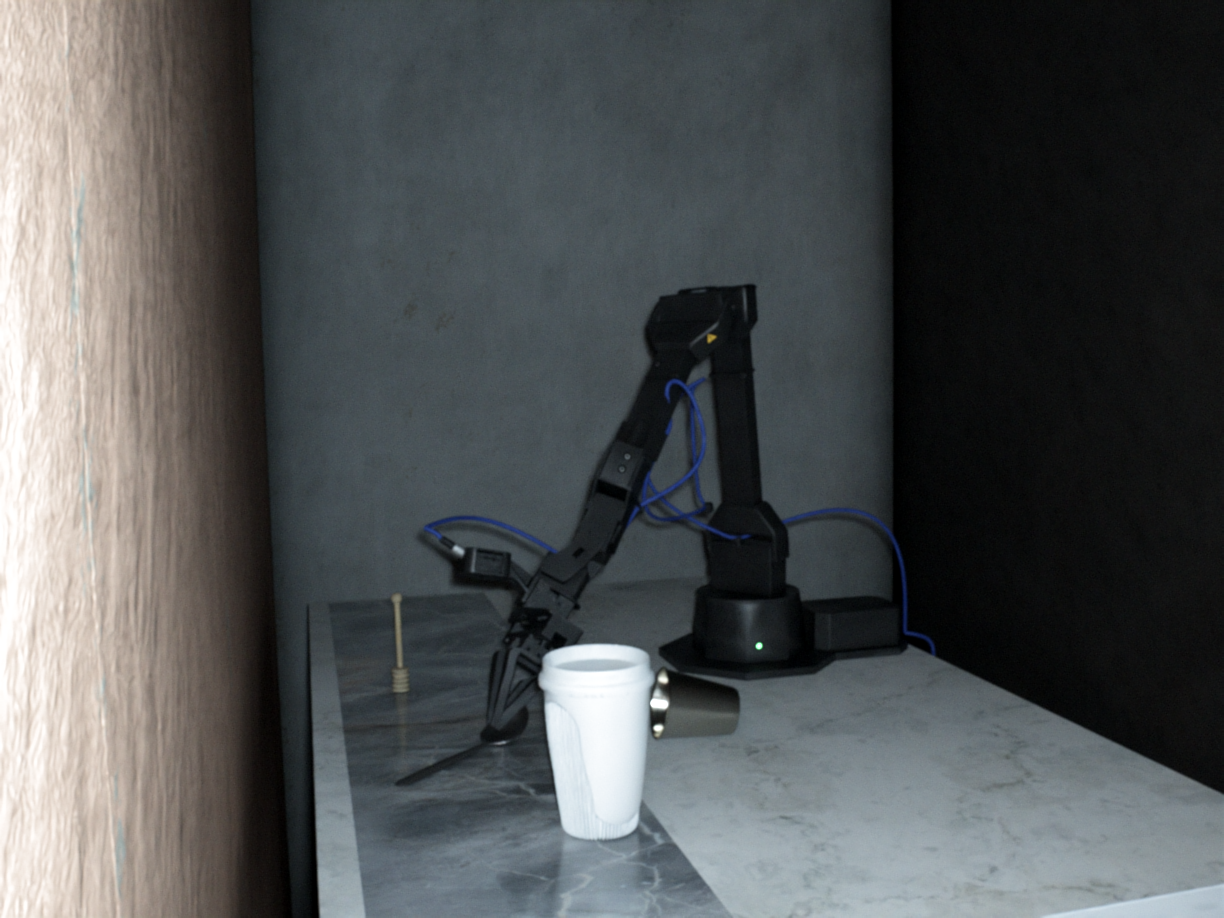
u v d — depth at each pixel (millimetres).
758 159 2285
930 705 1254
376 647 1543
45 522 267
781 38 2276
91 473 330
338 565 2152
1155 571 1666
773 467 2346
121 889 342
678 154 2245
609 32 2193
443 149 2136
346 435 2137
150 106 504
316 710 1280
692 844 917
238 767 902
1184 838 898
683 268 2266
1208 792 988
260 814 1206
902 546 2384
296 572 2135
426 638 1587
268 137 2060
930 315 2240
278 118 2061
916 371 2301
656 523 2295
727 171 2272
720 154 2265
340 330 2119
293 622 2141
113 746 343
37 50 275
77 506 307
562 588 1222
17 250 250
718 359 1420
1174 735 1638
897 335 2367
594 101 2197
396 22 2097
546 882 852
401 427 2160
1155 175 1629
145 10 494
